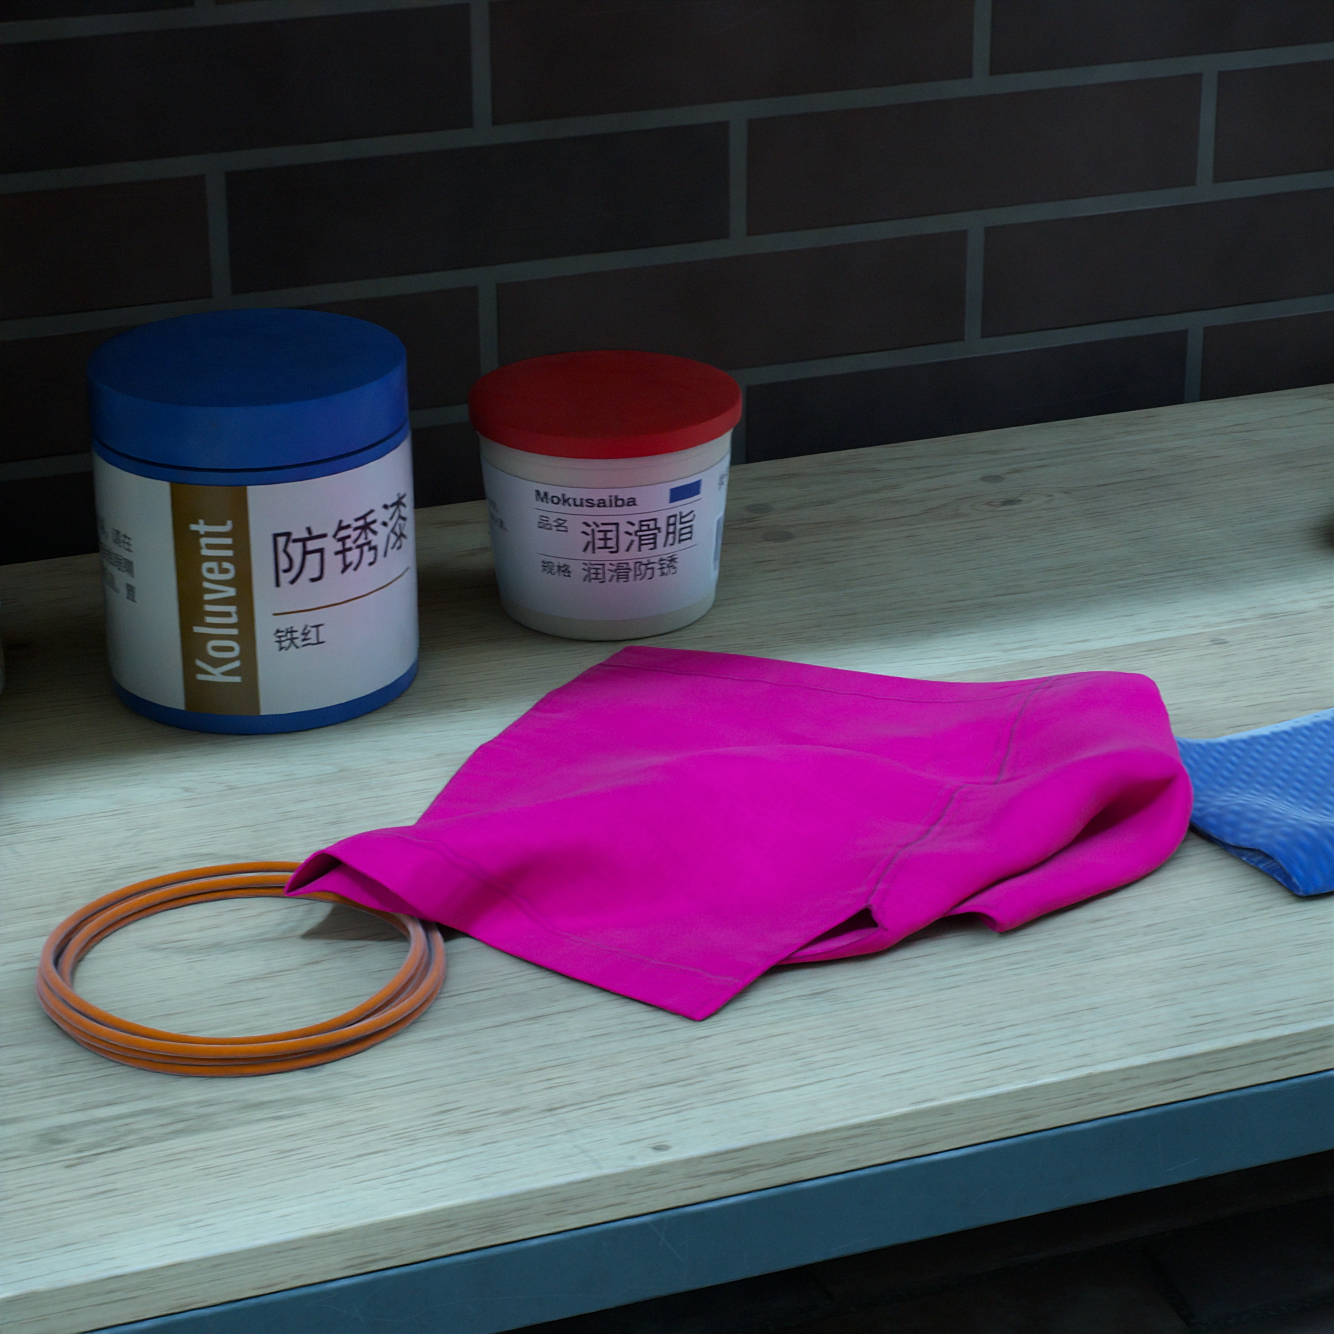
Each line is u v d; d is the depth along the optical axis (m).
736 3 1.502
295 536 1.250
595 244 1.521
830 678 1.318
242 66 1.433
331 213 1.471
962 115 1.562
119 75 1.416
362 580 1.273
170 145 1.435
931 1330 1.199
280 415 1.231
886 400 1.604
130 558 1.267
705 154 1.524
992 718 1.260
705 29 1.501
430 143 1.476
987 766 1.231
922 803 1.178
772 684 1.312
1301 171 1.638
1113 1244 1.254
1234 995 1.089
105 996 1.094
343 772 1.248
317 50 1.442
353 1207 0.978
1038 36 1.561
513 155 1.491
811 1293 1.226
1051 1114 1.046
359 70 1.452
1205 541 1.455
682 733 1.270
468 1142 1.010
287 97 1.445
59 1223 0.971
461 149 1.482
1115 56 1.579
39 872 1.175
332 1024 1.054
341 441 1.246
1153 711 1.219
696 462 1.337
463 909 1.118
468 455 1.537
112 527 1.272
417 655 1.335
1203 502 1.499
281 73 1.440
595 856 1.128
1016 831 1.141
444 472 1.536
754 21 1.508
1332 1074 1.080
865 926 1.127
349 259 1.482
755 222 1.545
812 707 1.292
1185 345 1.651
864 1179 1.028
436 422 1.526
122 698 1.304
